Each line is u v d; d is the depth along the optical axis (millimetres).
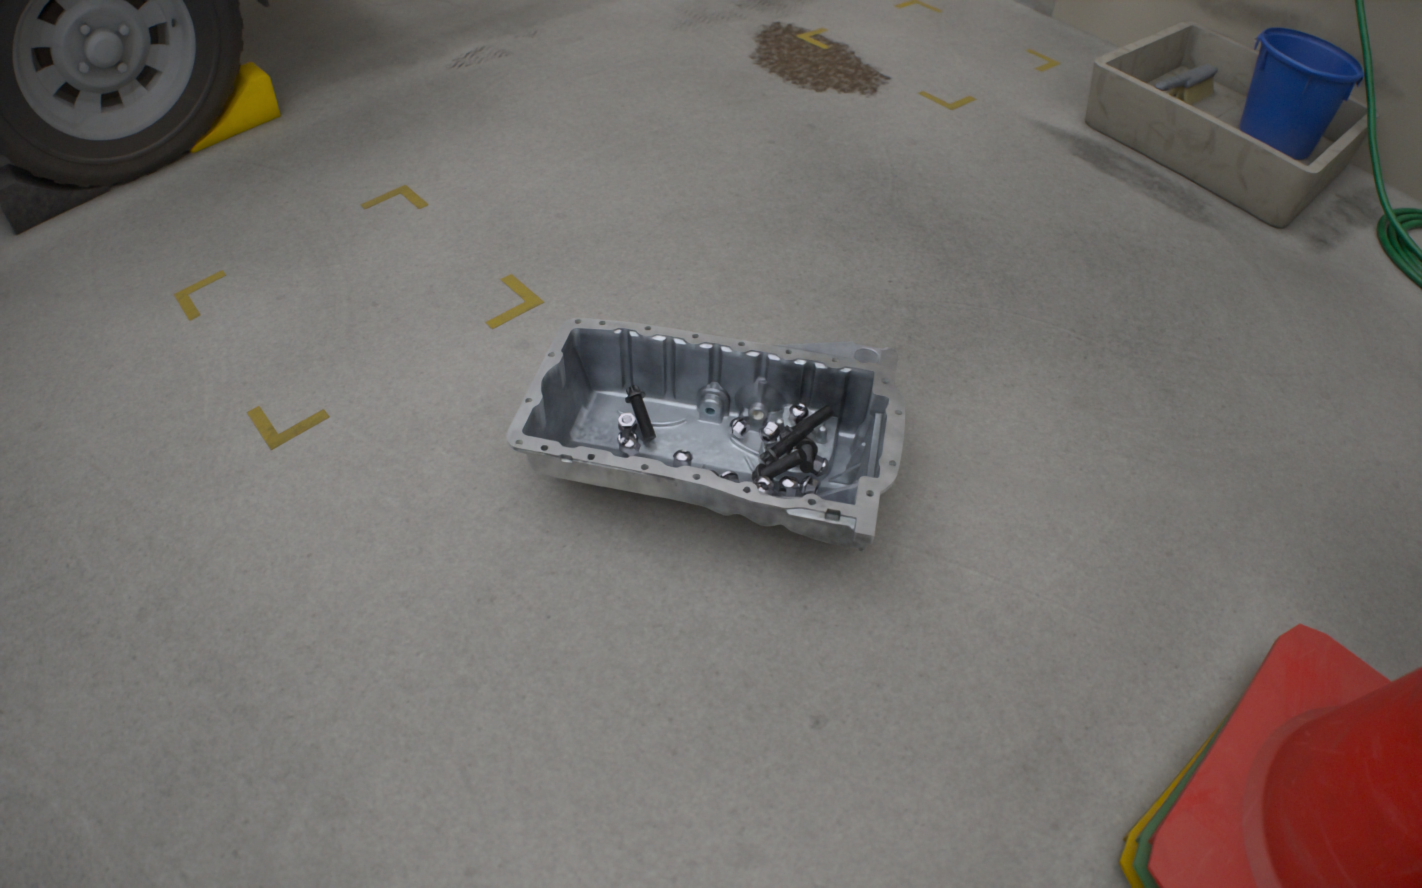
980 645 966
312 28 2018
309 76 1836
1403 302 1416
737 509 970
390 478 1100
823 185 1544
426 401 1186
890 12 2091
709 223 1458
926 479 1118
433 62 1862
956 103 1775
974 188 1560
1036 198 1550
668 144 1623
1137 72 1777
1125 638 971
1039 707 916
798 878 800
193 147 1620
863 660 953
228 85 1582
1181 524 1078
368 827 815
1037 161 1637
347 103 1743
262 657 930
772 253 1409
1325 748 700
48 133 1381
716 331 1286
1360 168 1738
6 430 1137
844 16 2058
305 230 1444
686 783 861
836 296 1344
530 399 1039
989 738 894
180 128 1555
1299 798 702
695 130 1659
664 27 1981
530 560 1027
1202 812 760
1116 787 855
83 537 1022
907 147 1644
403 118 1693
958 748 887
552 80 1795
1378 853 607
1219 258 1463
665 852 814
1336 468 1146
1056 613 993
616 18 2015
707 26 1989
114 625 943
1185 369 1268
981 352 1273
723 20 2015
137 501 1063
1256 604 999
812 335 1285
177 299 1326
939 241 1447
